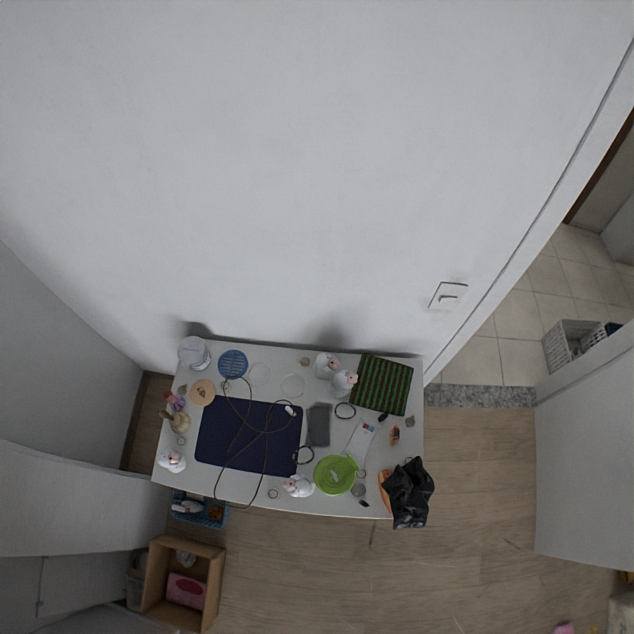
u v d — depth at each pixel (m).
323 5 0.265
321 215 0.601
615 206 2.215
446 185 0.497
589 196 2.231
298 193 0.557
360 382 1.048
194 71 0.348
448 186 0.498
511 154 0.413
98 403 1.321
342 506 0.861
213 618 1.071
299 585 1.253
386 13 0.266
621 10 0.167
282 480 0.902
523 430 1.638
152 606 1.019
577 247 2.443
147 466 1.546
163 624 1.025
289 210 0.596
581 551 0.911
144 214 0.622
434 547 1.338
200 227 0.654
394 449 0.949
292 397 1.039
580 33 0.215
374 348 1.109
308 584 1.256
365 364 1.080
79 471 0.922
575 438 1.229
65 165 0.484
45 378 0.967
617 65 0.227
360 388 1.038
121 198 0.577
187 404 1.019
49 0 0.203
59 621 0.719
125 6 0.243
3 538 0.532
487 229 0.568
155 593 1.071
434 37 0.284
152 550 1.119
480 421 1.685
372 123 0.417
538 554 1.240
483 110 0.361
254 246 0.700
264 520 1.433
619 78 0.235
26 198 0.556
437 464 1.574
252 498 0.870
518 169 0.434
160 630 0.984
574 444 1.225
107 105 0.381
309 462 0.931
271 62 0.341
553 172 0.418
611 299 2.137
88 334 1.246
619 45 0.204
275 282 0.818
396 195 0.536
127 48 0.300
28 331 0.875
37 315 0.919
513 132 0.378
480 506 1.434
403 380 1.049
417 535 1.379
